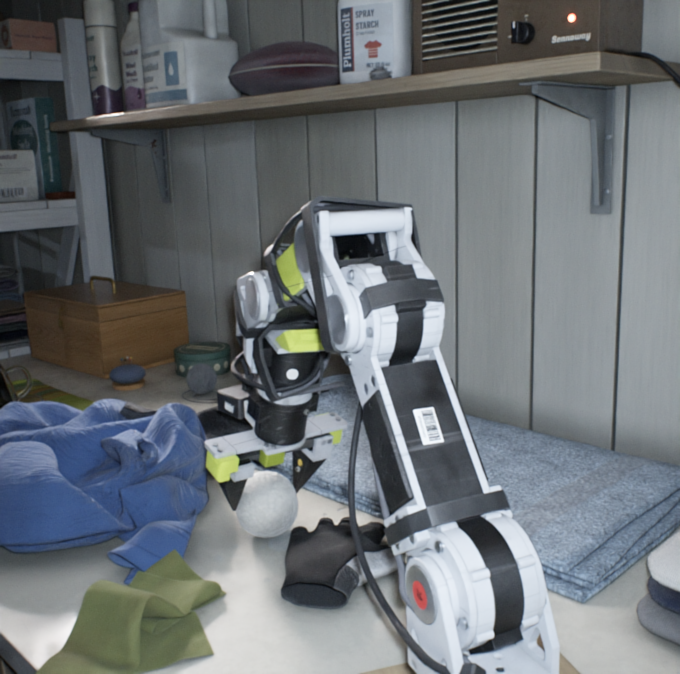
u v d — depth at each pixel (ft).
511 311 3.822
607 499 2.928
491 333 3.929
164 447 3.063
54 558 2.778
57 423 3.514
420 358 1.889
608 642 2.196
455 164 3.918
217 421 3.719
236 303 2.586
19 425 3.376
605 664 2.103
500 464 3.315
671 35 3.071
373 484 3.132
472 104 3.778
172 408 3.163
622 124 3.271
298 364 2.529
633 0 2.894
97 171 6.231
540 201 3.606
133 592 2.262
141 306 5.243
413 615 1.682
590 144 3.386
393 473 1.747
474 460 1.776
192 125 5.289
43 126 6.443
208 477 3.450
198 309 5.768
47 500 2.696
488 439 3.601
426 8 3.293
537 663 1.683
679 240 3.185
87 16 5.271
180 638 2.273
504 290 3.830
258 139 4.954
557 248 3.585
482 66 2.909
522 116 3.597
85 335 5.176
